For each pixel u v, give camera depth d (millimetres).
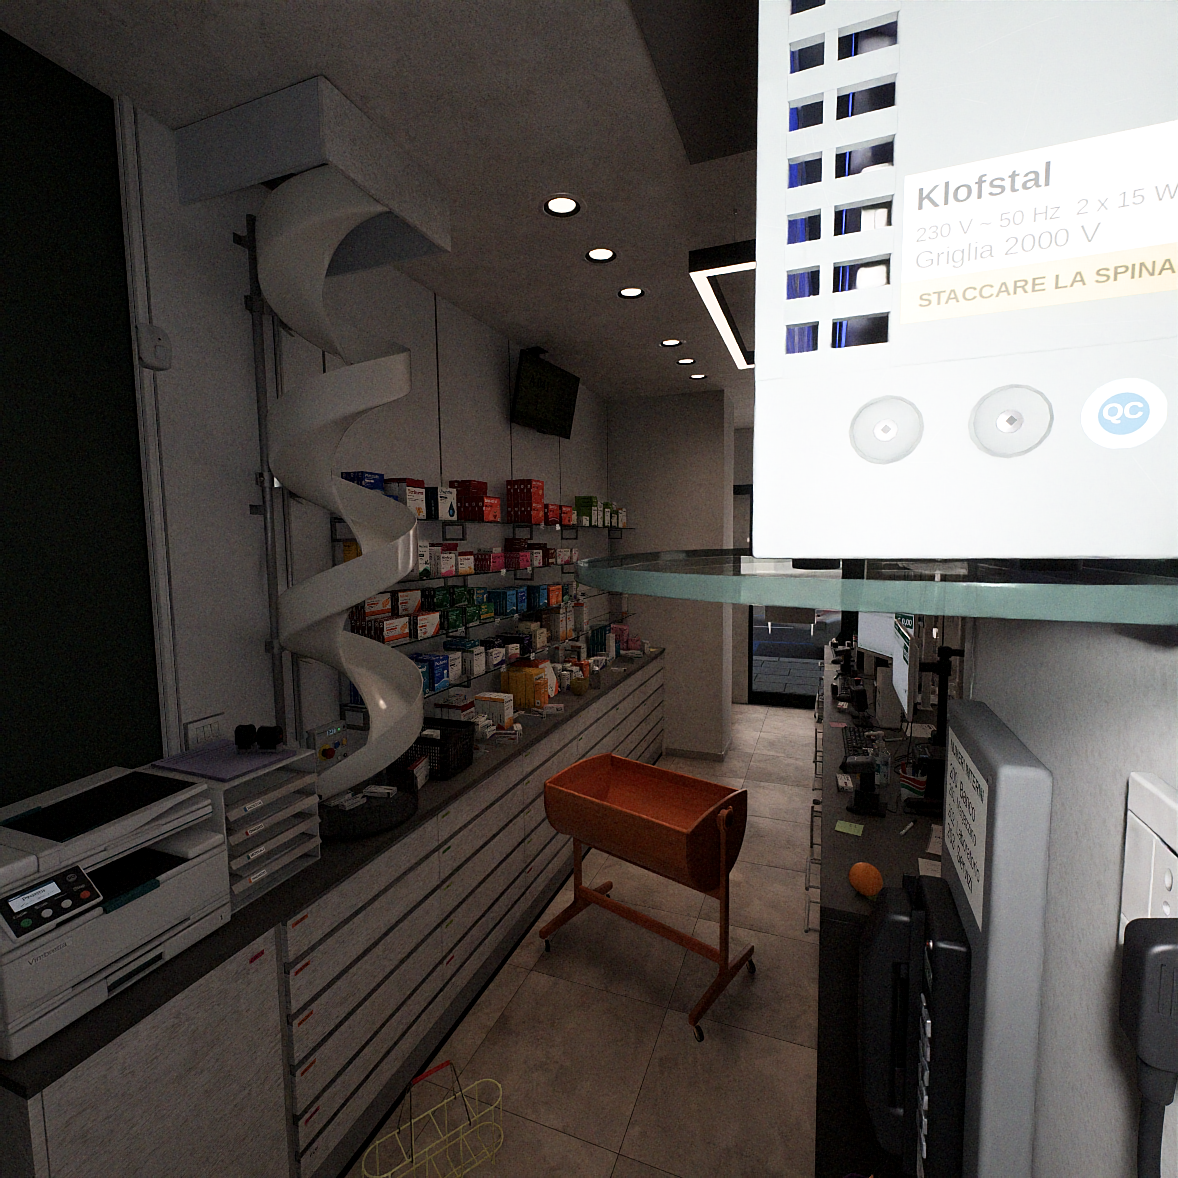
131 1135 1180
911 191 143
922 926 457
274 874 1642
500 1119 1842
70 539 1495
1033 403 138
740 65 1097
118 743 1606
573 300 2916
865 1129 1493
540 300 2911
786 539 160
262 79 1505
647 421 4933
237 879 1504
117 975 1209
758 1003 2379
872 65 144
